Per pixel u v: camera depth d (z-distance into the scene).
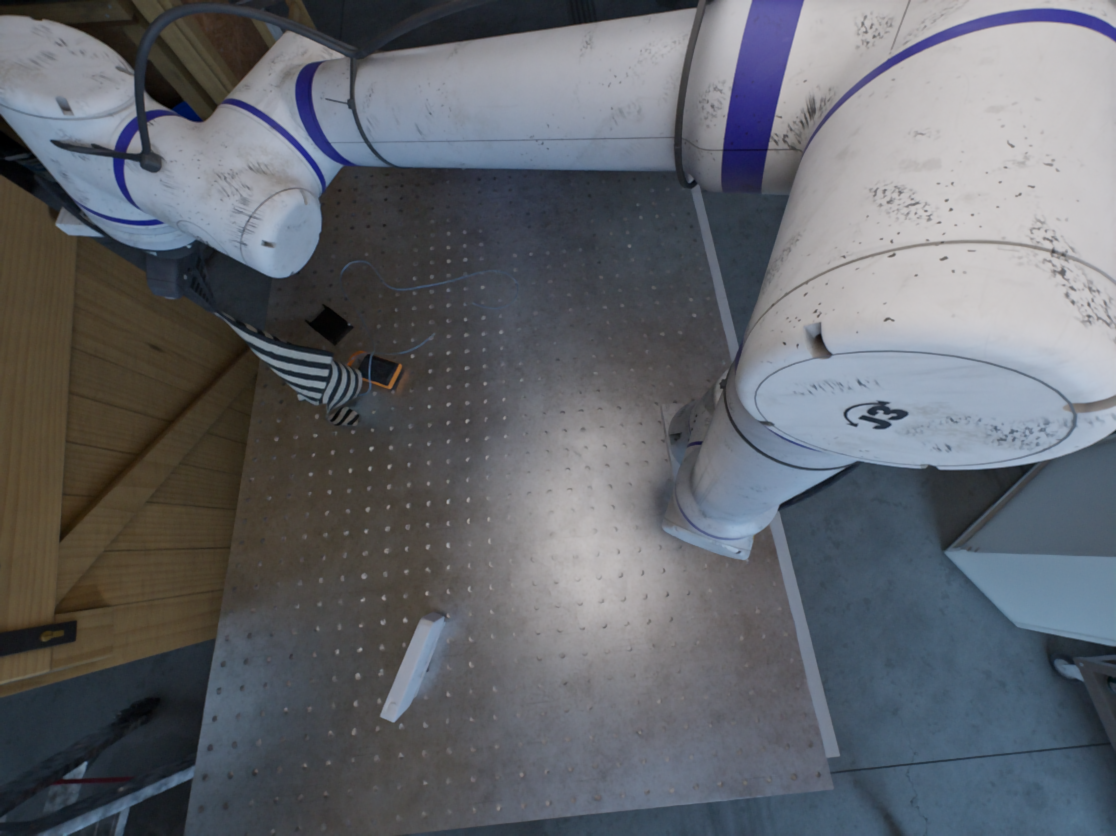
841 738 1.438
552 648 0.863
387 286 1.144
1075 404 0.123
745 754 0.803
